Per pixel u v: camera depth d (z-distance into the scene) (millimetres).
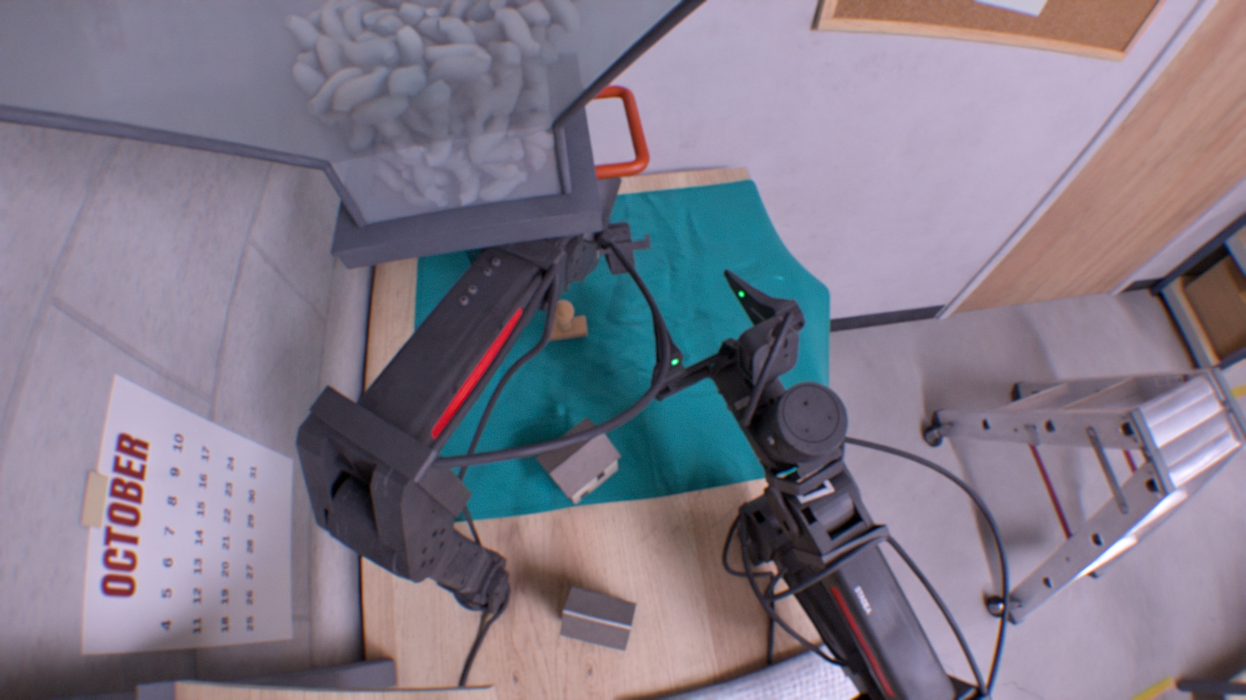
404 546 308
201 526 398
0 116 138
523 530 705
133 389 342
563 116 307
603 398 785
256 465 503
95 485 288
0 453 215
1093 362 1777
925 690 387
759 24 756
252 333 530
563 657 632
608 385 795
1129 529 913
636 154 407
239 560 442
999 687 1300
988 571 1463
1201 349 1675
